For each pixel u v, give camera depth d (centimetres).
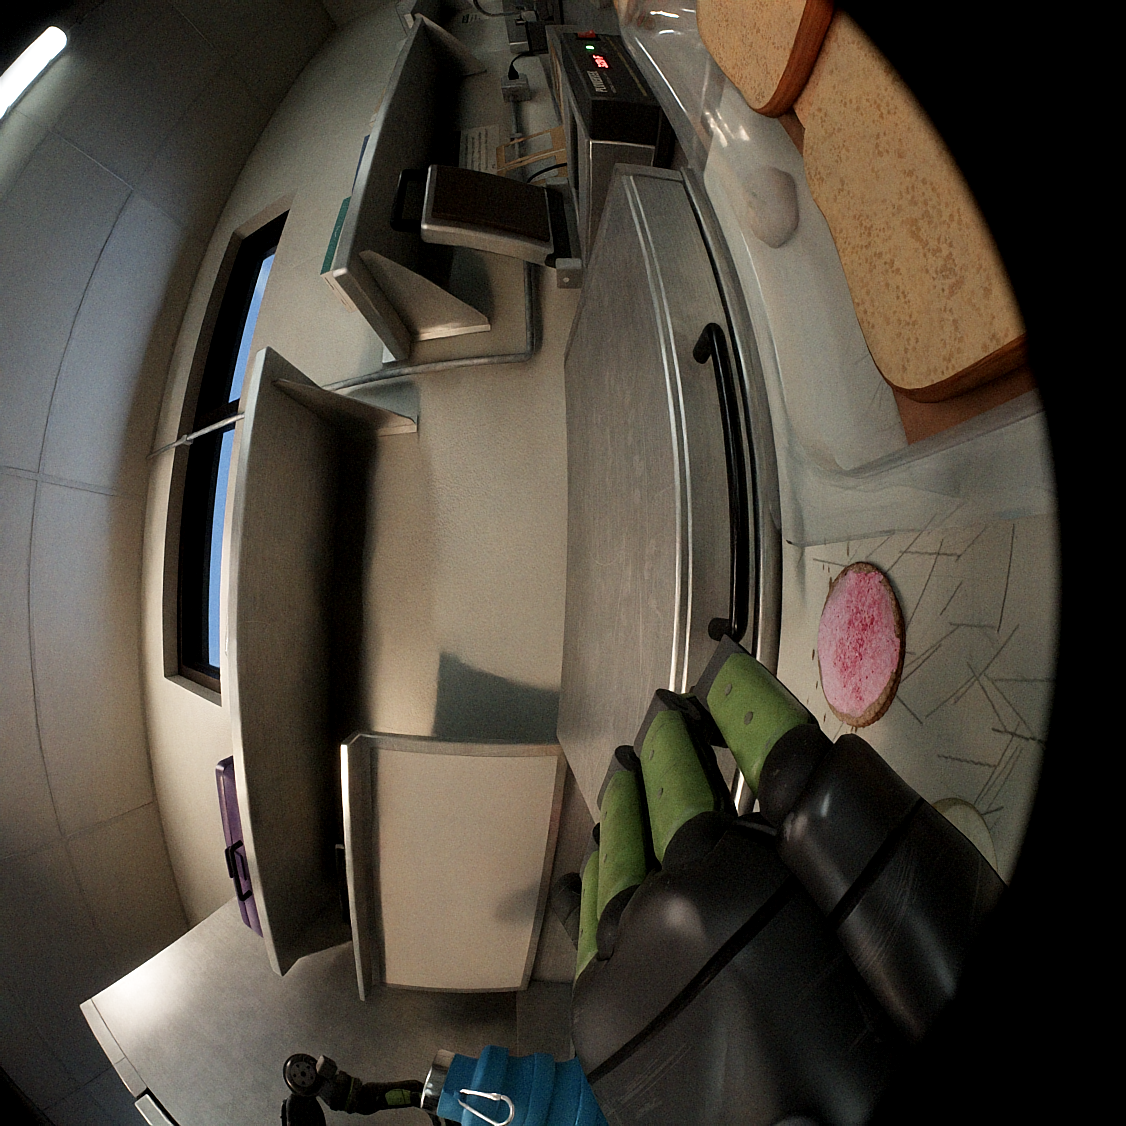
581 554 49.6
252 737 55.6
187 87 56.7
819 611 13.2
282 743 63.6
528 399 69.7
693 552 20.9
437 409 75.7
